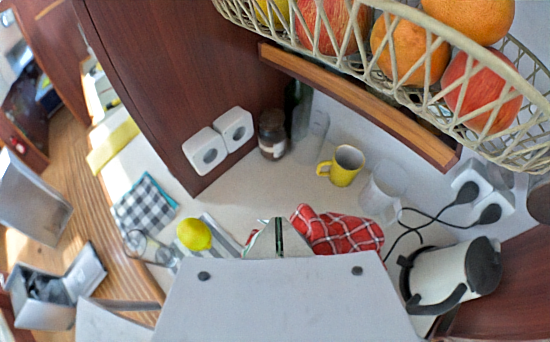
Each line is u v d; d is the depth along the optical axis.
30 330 0.583
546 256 0.167
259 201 0.565
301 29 0.167
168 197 0.546
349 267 0.099
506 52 0.179
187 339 0.060
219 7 0.171
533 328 0.100
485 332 0.203
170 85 0.316
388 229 0.517
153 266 0.455
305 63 0.353
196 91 0.368
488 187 0.299
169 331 0.062
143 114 0.306
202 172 0.458
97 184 1.557
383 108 0.298
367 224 0.461
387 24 0.076
